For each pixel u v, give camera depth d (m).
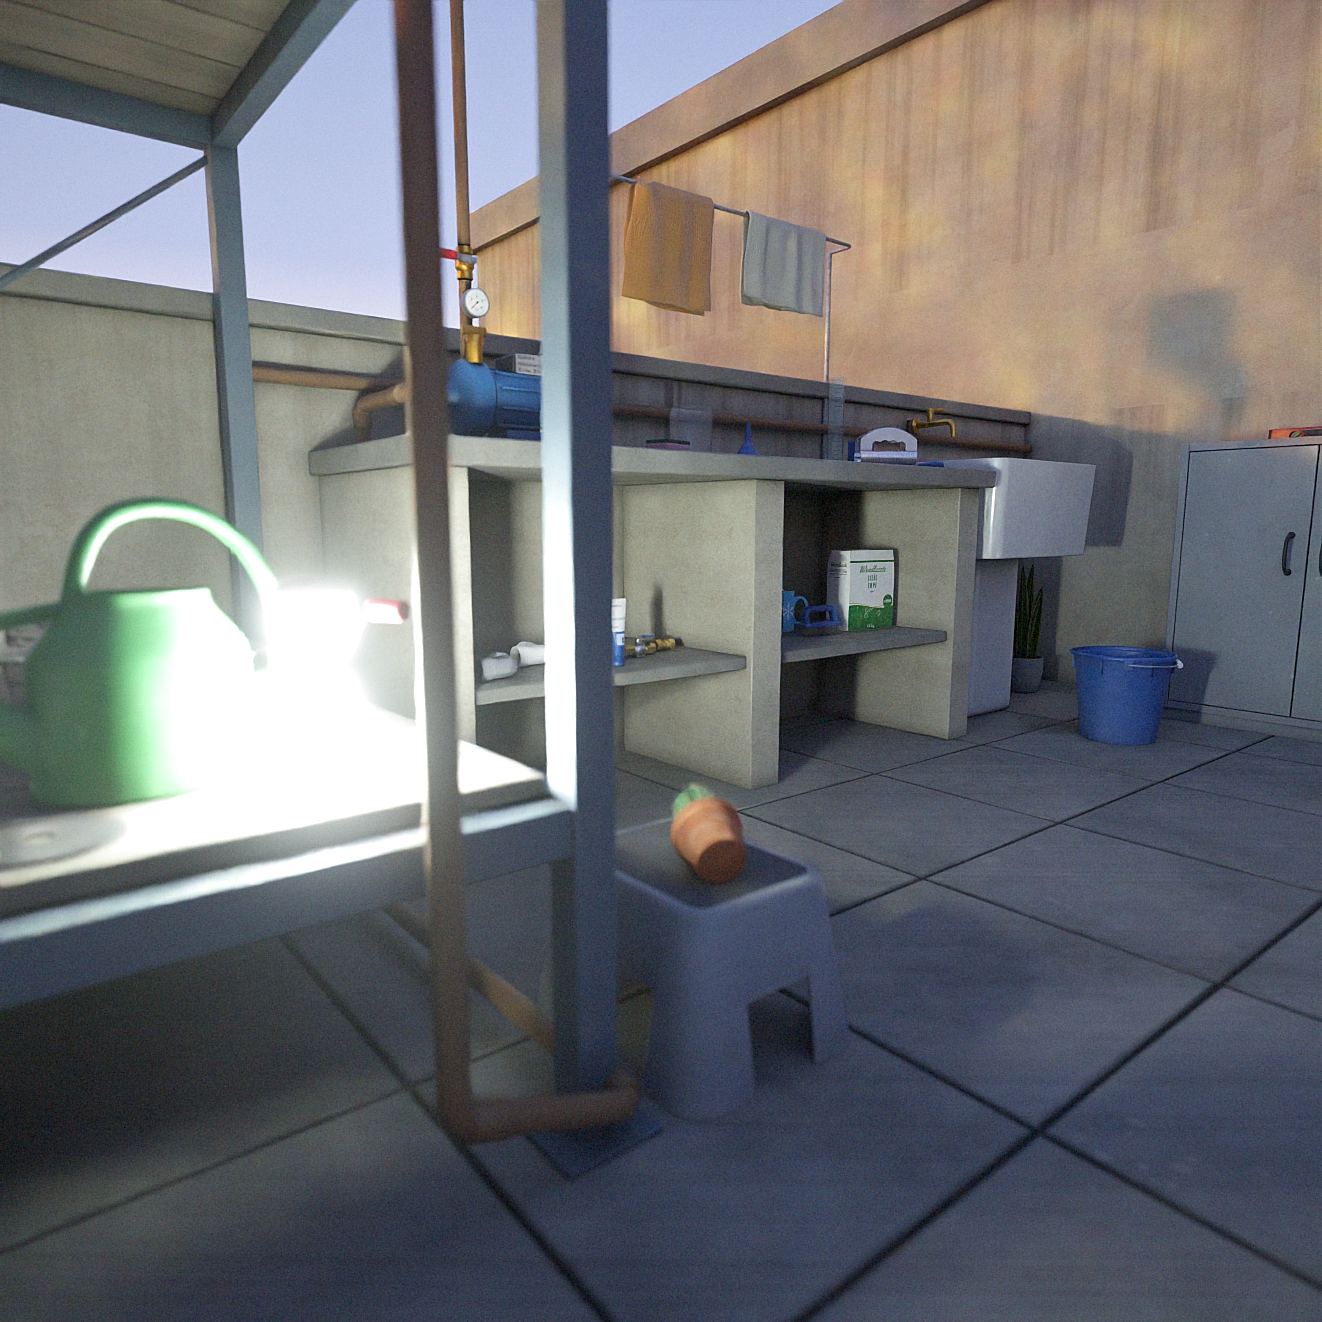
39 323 1.640
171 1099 1.026
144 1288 0.772
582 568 0.860
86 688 0.800
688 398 2.602
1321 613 2.655
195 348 1.802
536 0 0.810
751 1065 1.025
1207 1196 0.880
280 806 0.824
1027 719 3.016
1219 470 2.828
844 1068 1.086
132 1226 0.840
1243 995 1.254
